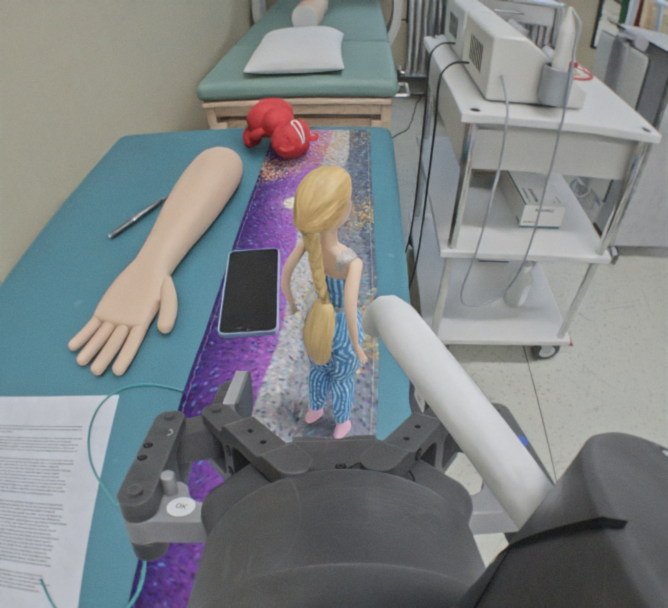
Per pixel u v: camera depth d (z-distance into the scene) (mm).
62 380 524
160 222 660
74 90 895
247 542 86
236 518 97
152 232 653
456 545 87
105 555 376
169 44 1370
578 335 1442
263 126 862
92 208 803
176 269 665
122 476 436
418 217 1698
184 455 174
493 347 1425
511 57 777
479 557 92
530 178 1154
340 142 939
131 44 1121
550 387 1304
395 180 839
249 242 702
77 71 894
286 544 81
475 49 894
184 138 995
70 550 376
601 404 1247
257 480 138
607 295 1572
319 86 1259
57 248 720
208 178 710
